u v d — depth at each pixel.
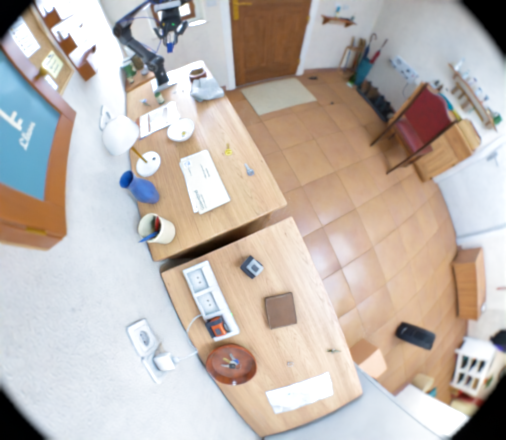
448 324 1.073
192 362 0.444
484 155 0.647
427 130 0.870
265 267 0.555
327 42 1.412
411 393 0.719
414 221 1.424
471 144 0.680
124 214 0.494
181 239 0.558
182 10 0.798
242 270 0.515
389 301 1.249
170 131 0.615
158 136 0.656
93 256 0.294
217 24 0.976
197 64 0.733
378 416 0.255
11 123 0.069
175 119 0.668
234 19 0.967
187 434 0.186
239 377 0.454
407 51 0.950
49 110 0.154
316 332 0.499
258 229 1.032
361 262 1.350
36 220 0.122
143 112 0.698
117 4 0.405
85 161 0.350
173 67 1.247
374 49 1.363
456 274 1.156
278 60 1.602
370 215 1.446
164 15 0.318
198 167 0.606
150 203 0.563
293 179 1.528
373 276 1.315
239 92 1.796
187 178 0.597
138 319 0.344
